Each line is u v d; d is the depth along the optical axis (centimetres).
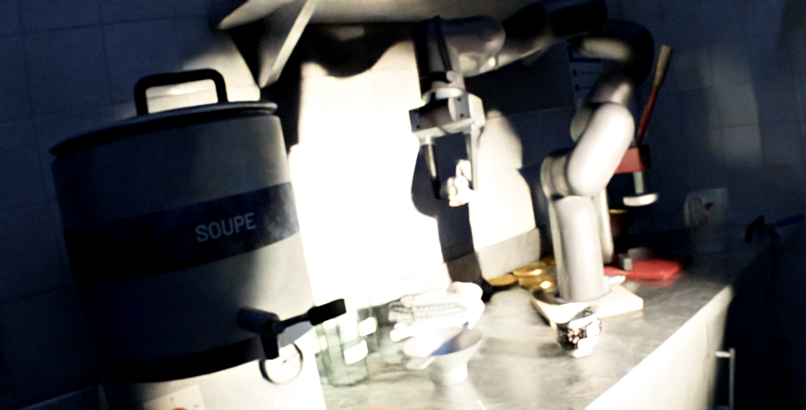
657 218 220.0
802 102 166.5
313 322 65.1
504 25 108.8
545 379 90.5
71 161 65.1
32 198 90.1
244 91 116.4
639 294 121.1
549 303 122.9
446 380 96.1
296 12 102.8
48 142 91.9
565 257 117.7
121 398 73.6
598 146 106.7
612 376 85.9
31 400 88.2
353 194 132.8
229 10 103.6
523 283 144.6
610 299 116.8
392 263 139.4
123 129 64.6
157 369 66.6
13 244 87.8
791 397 186.4
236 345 68.8
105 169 63.8
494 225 161.9
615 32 111.1
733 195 193.7
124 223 64.3
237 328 68.9
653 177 217.7
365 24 135.7
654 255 143.1
